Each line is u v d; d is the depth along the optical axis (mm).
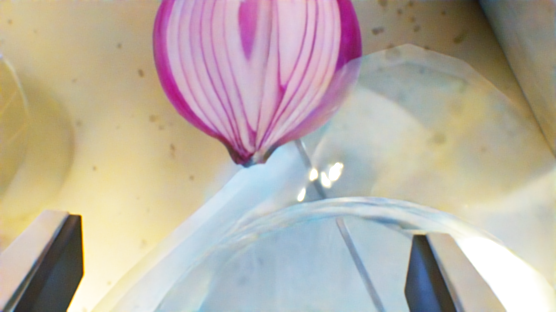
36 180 272
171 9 216
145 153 272
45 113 274
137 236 270
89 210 271
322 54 218
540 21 231
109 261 269
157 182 271
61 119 273
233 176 271
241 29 228
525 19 241
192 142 272
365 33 274
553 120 255
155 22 227
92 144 273
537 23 234
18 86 275
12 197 272
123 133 273
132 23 276
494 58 273
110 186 271
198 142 272
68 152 273
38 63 275
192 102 222
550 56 235
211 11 223
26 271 86
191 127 273
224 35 226
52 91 274
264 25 233
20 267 87
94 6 276
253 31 230
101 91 274
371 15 275
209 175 271
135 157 272
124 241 270
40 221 100
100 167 272
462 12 274
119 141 273
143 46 275
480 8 274
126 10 276
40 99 274
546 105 255
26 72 275
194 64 221
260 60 233
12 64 275
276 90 229
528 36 244
